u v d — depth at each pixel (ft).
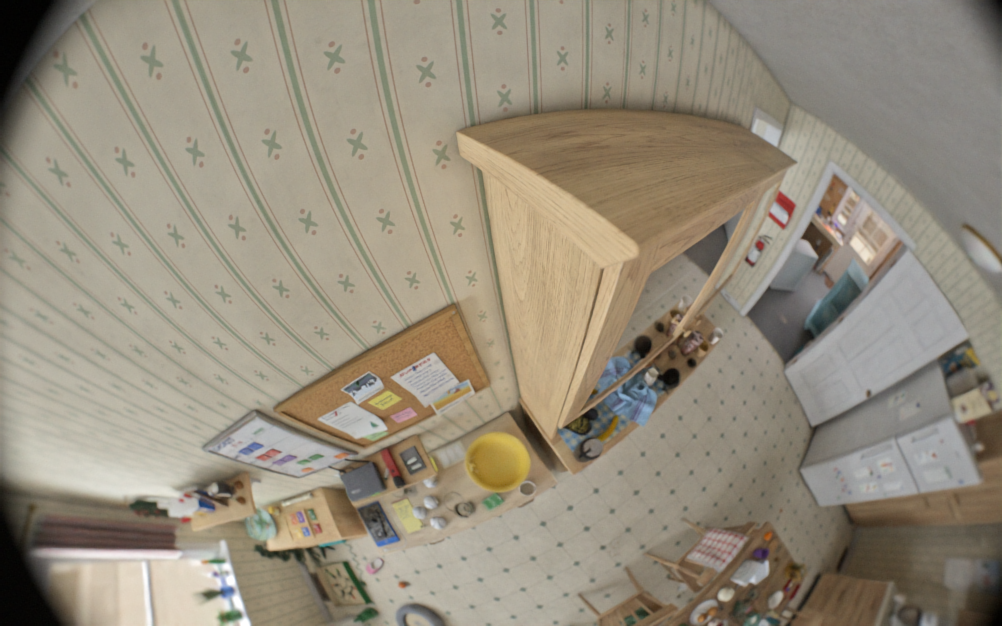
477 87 0.852
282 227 0.750
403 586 3.193
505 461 3.672
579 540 4.387
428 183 1.099
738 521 3.683
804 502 3.021
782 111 2.543
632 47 0.913
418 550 4.114
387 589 3.094
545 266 1.115
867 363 2.396
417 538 2.796
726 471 4.791
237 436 1.046
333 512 2.522
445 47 0.628
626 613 2.111
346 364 1.511
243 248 0.638
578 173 0.645
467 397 2.778
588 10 0.652
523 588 3.561
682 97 1.383
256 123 0.378
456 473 3.578
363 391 1.763
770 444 4.837
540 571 3.889
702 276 2.666
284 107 0.426
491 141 0.830
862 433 1.888
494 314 2.132
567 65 0.922
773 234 5.324
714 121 1.653
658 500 4.763
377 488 2.386
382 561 3.657
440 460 3.697
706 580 1.553
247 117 0.330
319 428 1.738
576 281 0.948
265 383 1.111
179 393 0.489
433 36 0.561
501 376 3.056
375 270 1.248
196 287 0.482
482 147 0.832
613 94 1.174
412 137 0.887
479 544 4.386
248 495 1.136
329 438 1.976
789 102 2.445
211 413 0.777
